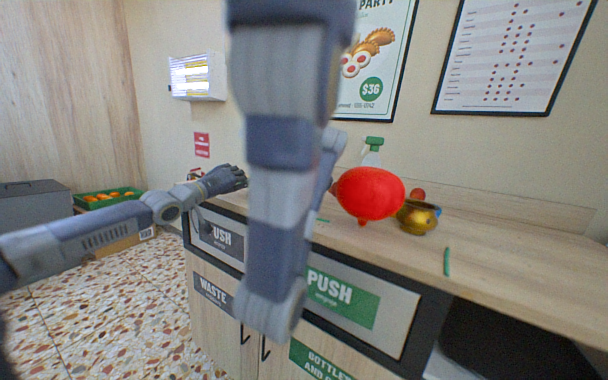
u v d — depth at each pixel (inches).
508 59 24.29
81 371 33.58
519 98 24.48
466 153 28.56
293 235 8.67
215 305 29.57
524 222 25.72
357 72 33.12
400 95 31.20
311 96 6.25
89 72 61.41
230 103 49.81
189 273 31.73
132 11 63.15
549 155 24.57
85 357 35.59
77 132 61.91
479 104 26.41
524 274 14.00
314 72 5.89
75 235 11.81
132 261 61.24
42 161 57.15
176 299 49.44
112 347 37.59
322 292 19.03
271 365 25.39
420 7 27.88
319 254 18.05
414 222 17.76
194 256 29.80
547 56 22.73
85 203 57.59
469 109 27.01
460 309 22.93
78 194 62.04
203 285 30.15
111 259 61.16
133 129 74.16
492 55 24.90
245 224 22.40
